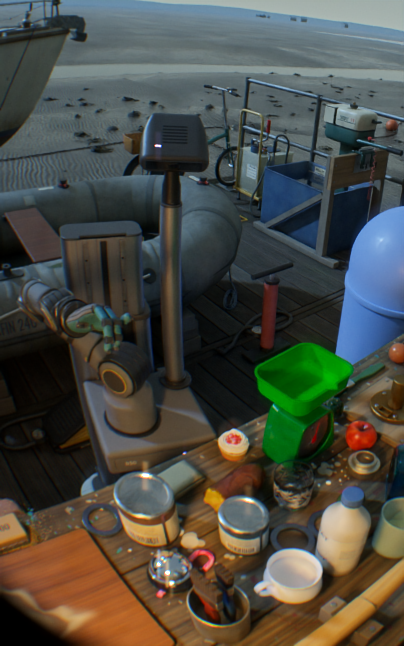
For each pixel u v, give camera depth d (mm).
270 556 705
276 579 643
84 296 1086
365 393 1227
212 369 2377
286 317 2992
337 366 1018
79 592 486
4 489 1231
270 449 962
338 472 960
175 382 1203
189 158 1010
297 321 2968
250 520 700
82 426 1608
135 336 1186
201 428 1075
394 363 1402
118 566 586
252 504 738
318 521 813
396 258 1784
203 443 1047
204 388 2220
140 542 649
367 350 1871
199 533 724
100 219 2767
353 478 947
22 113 4812
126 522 641
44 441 1526
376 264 1811
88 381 1124
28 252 1964
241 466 873
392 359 1391
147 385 1057
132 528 639
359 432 1026
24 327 1594
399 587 661
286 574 659
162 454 986
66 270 1054
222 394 2206
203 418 1112
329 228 3770
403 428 1106
